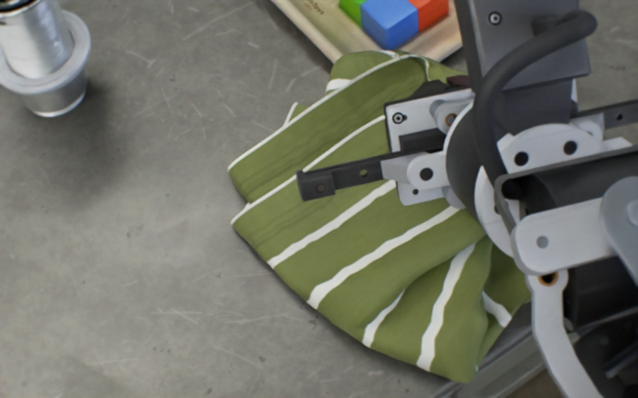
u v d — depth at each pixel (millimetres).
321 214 578
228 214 604
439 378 546
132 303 577
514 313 562
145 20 684
